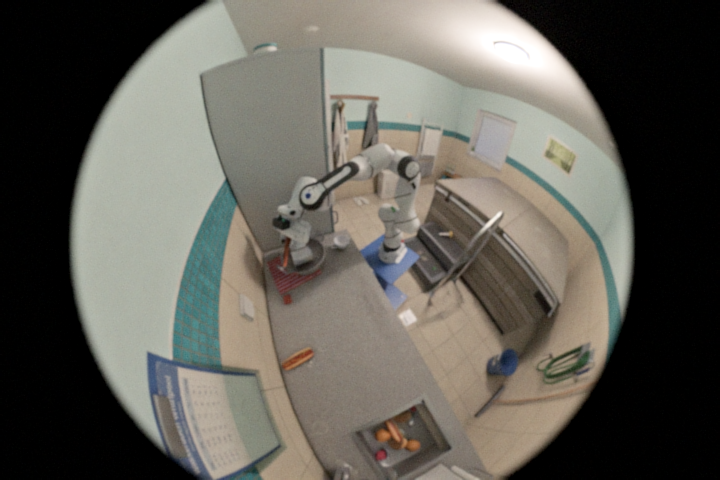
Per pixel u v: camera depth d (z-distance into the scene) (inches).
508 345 42.35
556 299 22.27
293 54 12.19
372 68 56.21
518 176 69.63
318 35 27.93
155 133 4.65
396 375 19.57
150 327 3.69
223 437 2.98
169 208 8.05
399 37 27.71
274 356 20.67
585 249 27.59
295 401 16.23
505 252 43.83
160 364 3.00
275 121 19.46
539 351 26.83
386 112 79.81
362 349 22.85
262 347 18.41
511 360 32.82
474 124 84.97
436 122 94.02
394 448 11.70
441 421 12.61
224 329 12.00
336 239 37.52
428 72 61.92
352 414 15.29
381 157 22.21
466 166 110.39
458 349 46.92
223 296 14.34
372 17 16.20
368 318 26.63
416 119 88.56
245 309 17.48
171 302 6.48
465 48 20.57
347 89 63.11
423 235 74.92
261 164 23.46
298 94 17.66
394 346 23.01
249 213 28.63
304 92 17.75
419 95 74.93
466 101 78.84
